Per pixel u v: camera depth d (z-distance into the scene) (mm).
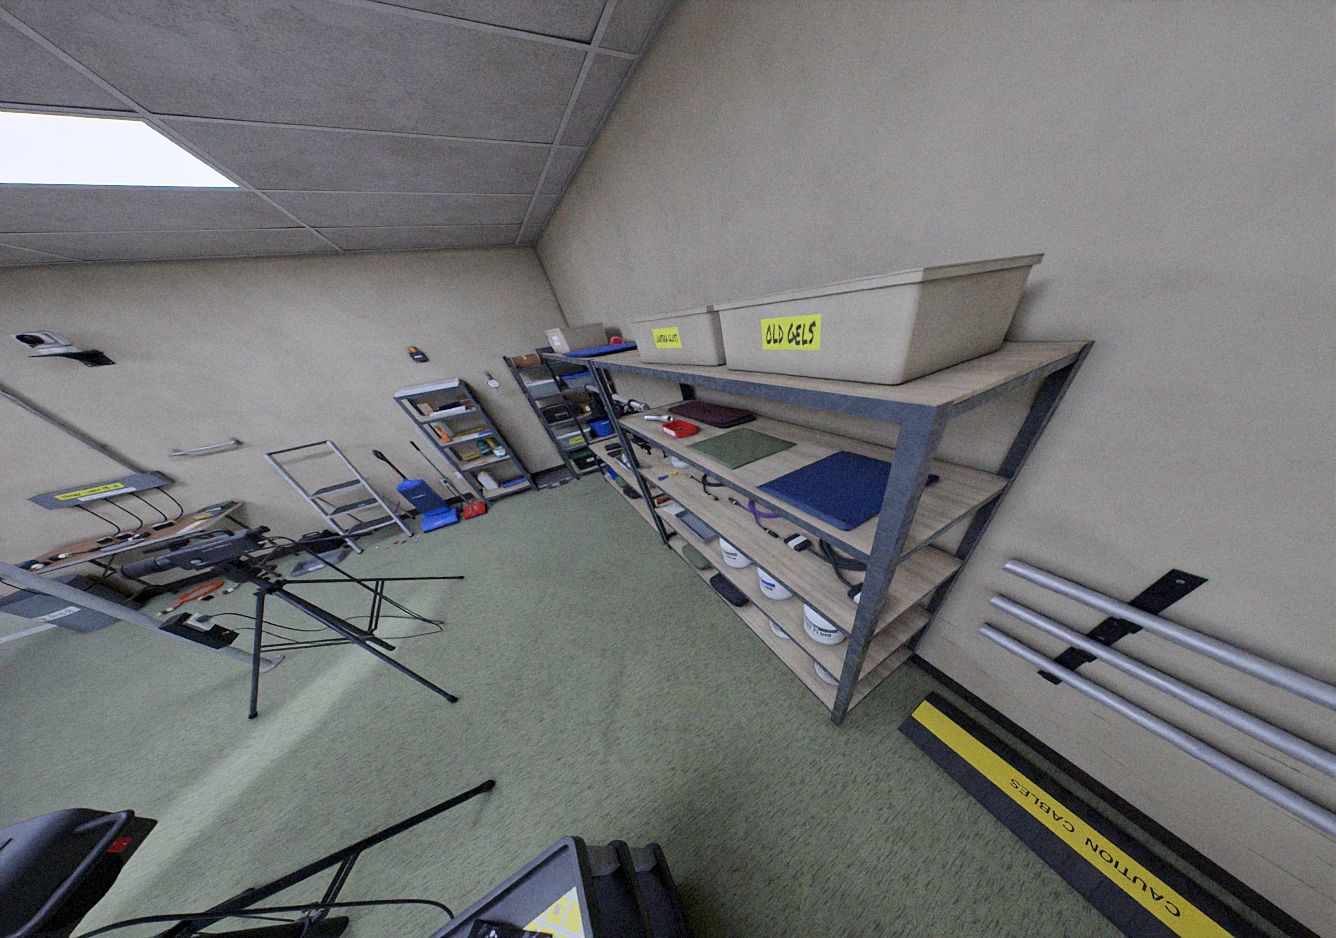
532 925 542
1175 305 490
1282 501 501
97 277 1980
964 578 1039
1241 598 585
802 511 764
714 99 902
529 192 1858
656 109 1079
